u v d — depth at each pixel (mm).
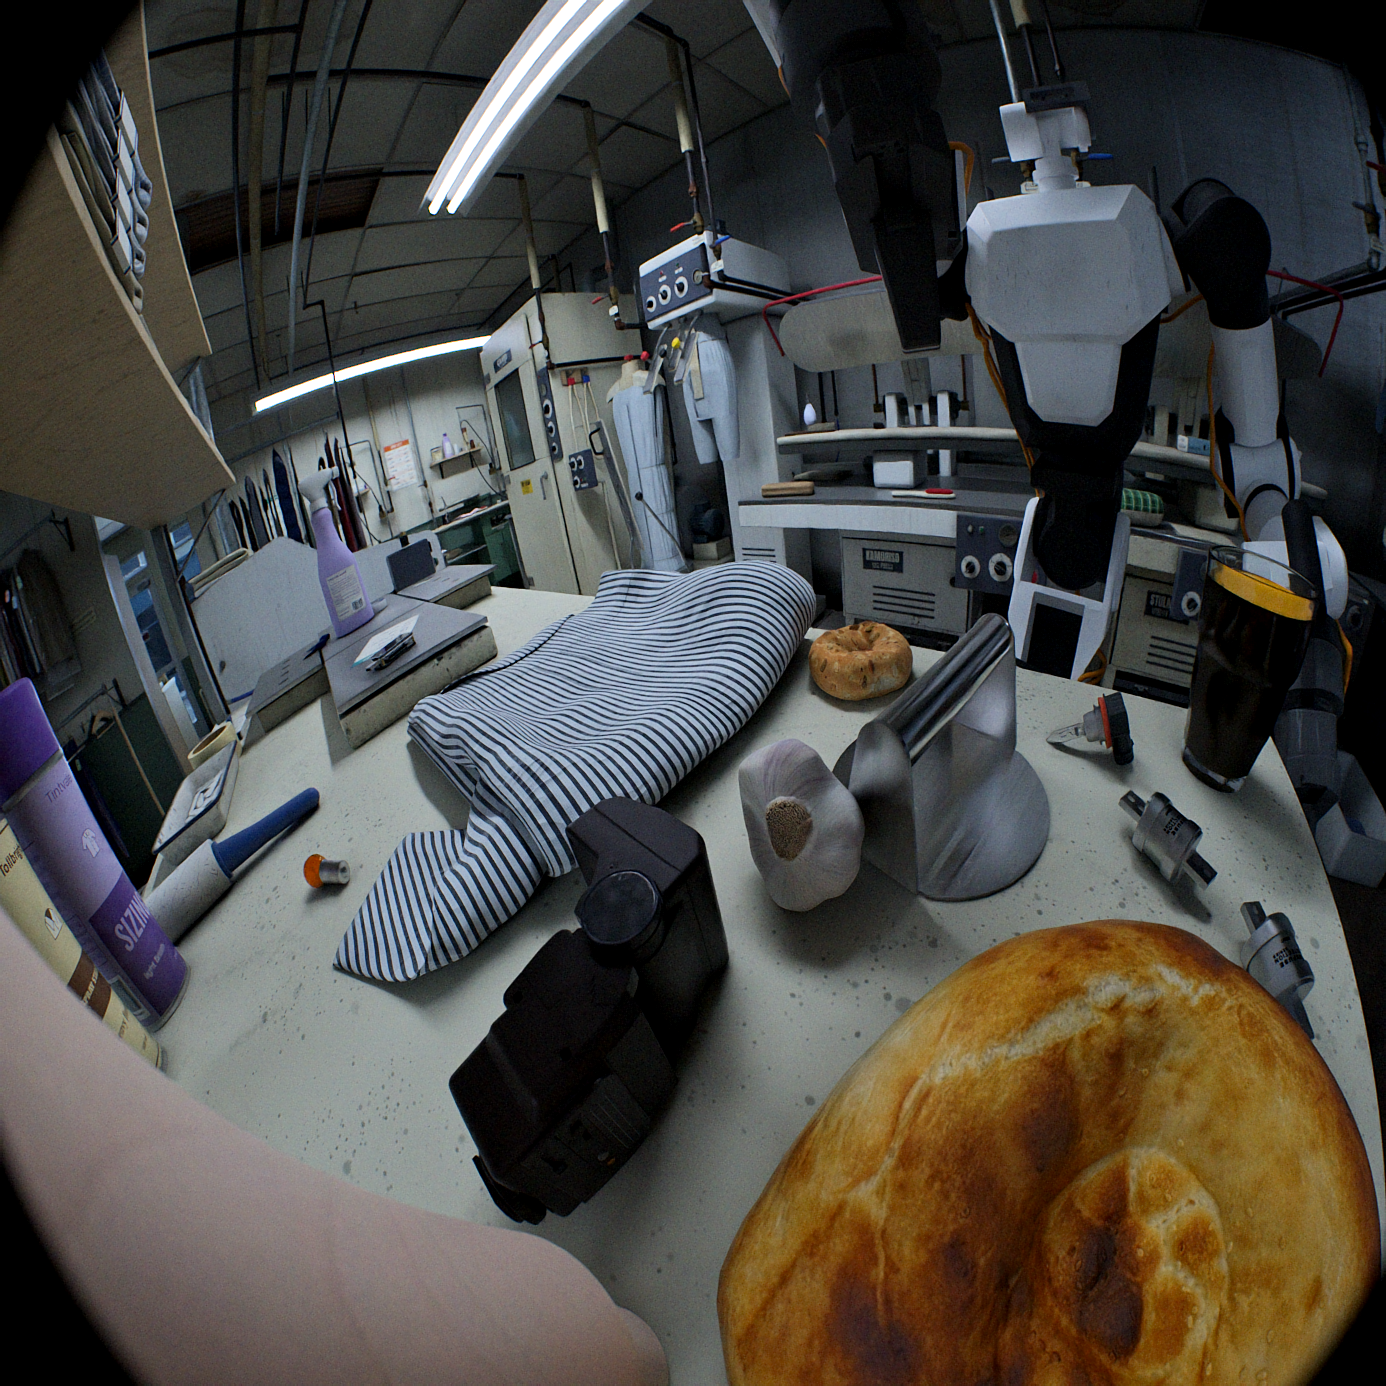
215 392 2044
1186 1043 78
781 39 135
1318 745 163
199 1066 126
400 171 1292
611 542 2993
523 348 2360
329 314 2290
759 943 201
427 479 4129
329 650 671
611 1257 102
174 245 222
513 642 607
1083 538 513
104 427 165
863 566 1992
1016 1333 51
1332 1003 64
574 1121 102
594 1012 120
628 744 275
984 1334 52
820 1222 84
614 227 2603
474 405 4236
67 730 1063
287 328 2068
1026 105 266
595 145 1482
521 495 2996
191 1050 132
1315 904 99
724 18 1054
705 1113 143
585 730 320
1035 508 595
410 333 3509
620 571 578
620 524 3026
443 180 1296
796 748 203
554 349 2348
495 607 795
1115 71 707
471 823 267
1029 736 272
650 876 159
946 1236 69
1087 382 392
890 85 116
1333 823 623
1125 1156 76
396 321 3079
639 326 1979
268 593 845
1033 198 329
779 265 1983
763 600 371
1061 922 166
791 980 183
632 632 490
